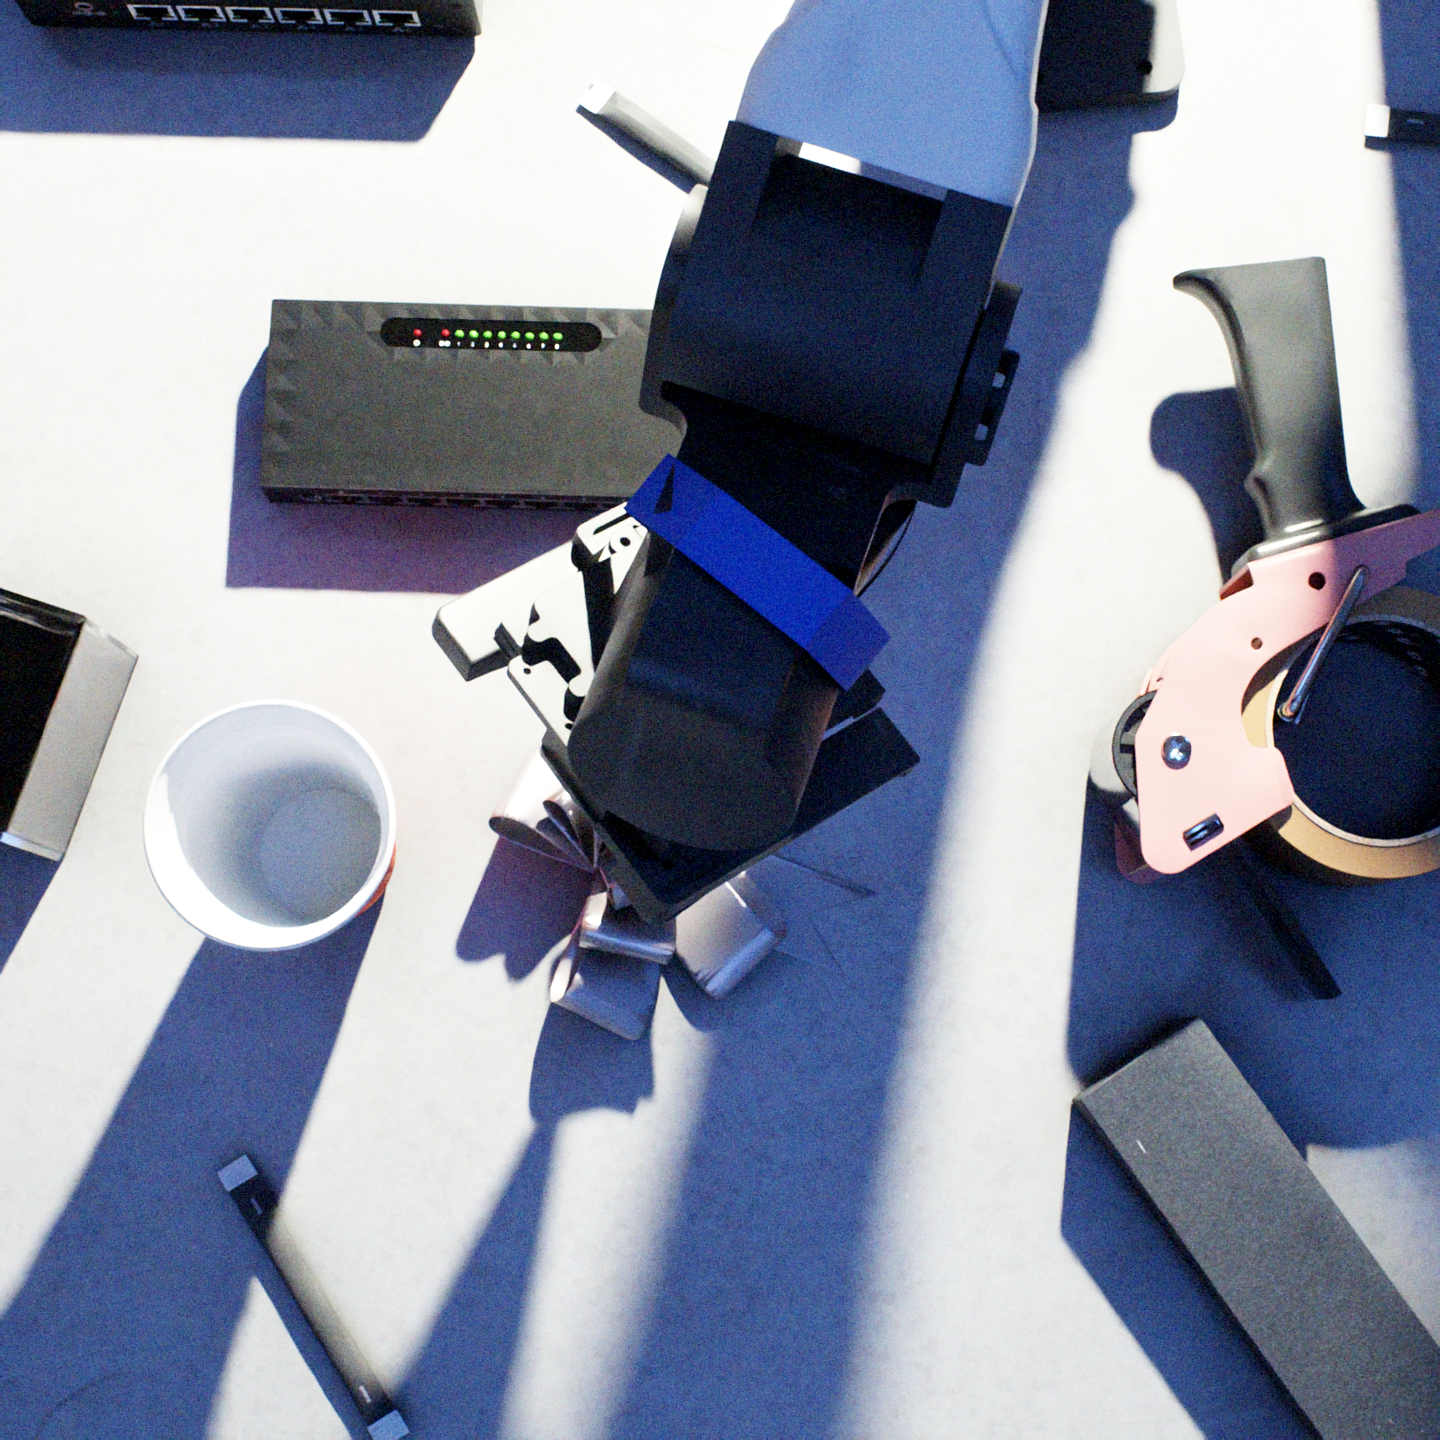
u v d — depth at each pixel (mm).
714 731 609
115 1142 926
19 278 975
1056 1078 925
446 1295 916
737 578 609
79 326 972
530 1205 921
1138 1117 896
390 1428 904
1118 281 969
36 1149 926
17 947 937
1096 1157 920
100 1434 911
